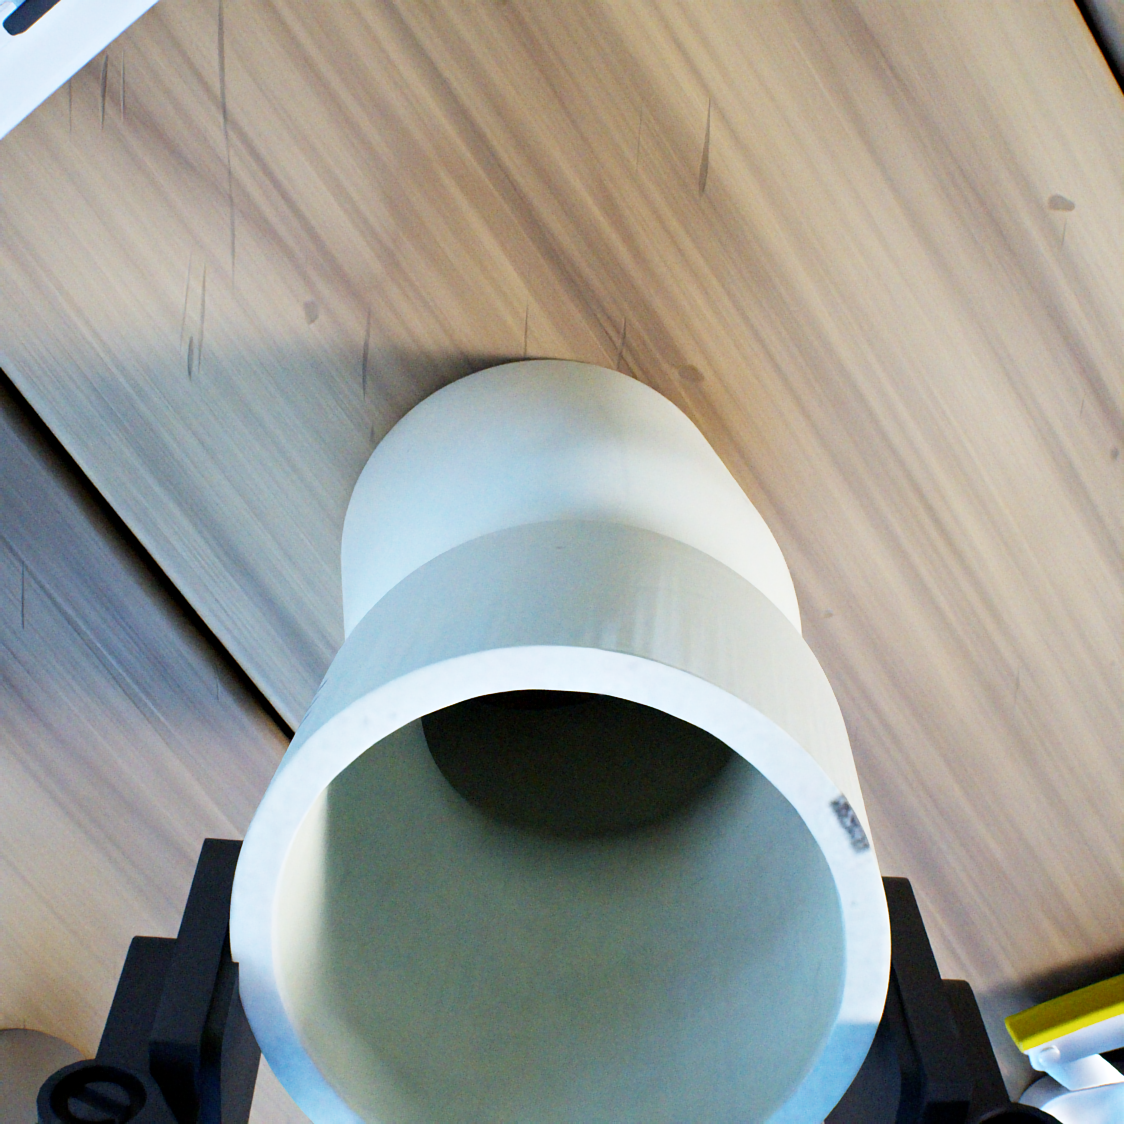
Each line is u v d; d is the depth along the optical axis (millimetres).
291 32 287
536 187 300
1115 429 328
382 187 297
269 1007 195
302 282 301
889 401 320
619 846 268
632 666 181
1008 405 323
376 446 312
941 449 325
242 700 326
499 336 308
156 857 333
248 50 287
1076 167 310
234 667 329
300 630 321
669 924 248
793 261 310
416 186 298
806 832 232
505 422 278
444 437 284
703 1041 221
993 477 328
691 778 290
